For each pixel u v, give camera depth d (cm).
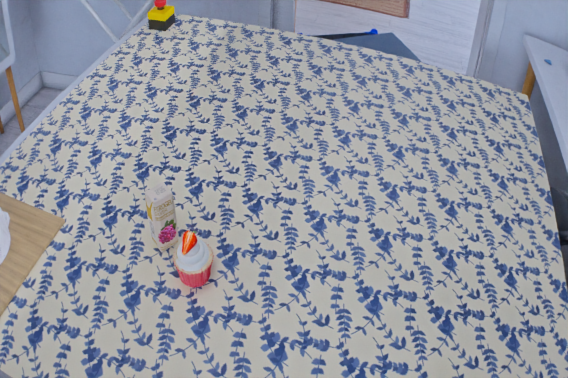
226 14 209.7
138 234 84.4
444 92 125.1
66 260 79.1
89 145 102.3
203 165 98.6
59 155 99.5
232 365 67.6
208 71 126.2
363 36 258.4
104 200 90.1
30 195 90.2
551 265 82.5
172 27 146.5
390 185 96.7
